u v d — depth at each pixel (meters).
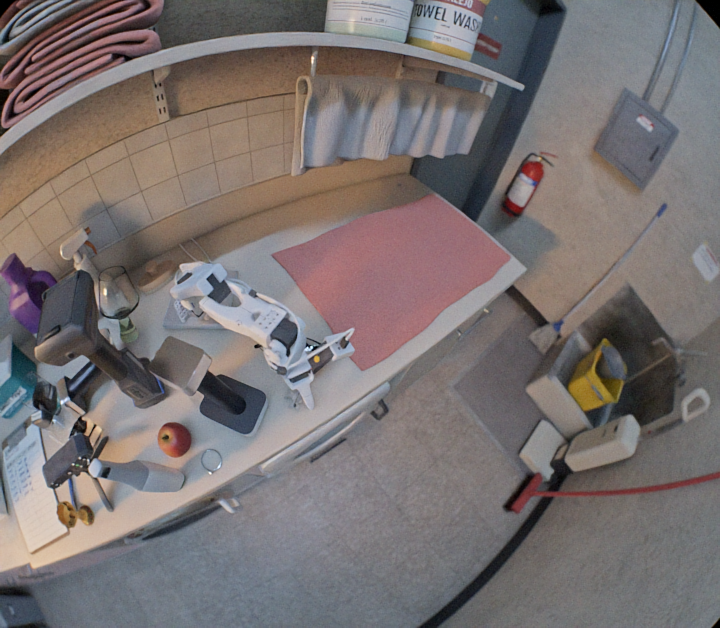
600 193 1.080
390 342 0.582
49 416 0.314
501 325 1.841
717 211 0.445
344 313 0.608
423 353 0.597
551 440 1.324
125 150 0.386
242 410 0.434
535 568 0.726
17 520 0.172
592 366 1.186
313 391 0.509
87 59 0.100
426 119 0.495
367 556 1.003
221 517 1.006
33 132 0.184
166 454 0.364
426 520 1.122
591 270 1.351
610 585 0.337
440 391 1.514
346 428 1.028
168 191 0.539
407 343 0.592
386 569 0.971
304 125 0.363
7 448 0.252
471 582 0.929
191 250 0.661
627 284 1.154
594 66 0.650
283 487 1.142
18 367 0.311
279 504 1.094
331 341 0.374
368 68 0.582
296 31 0.399
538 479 1.161
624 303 1.213
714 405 0.415
